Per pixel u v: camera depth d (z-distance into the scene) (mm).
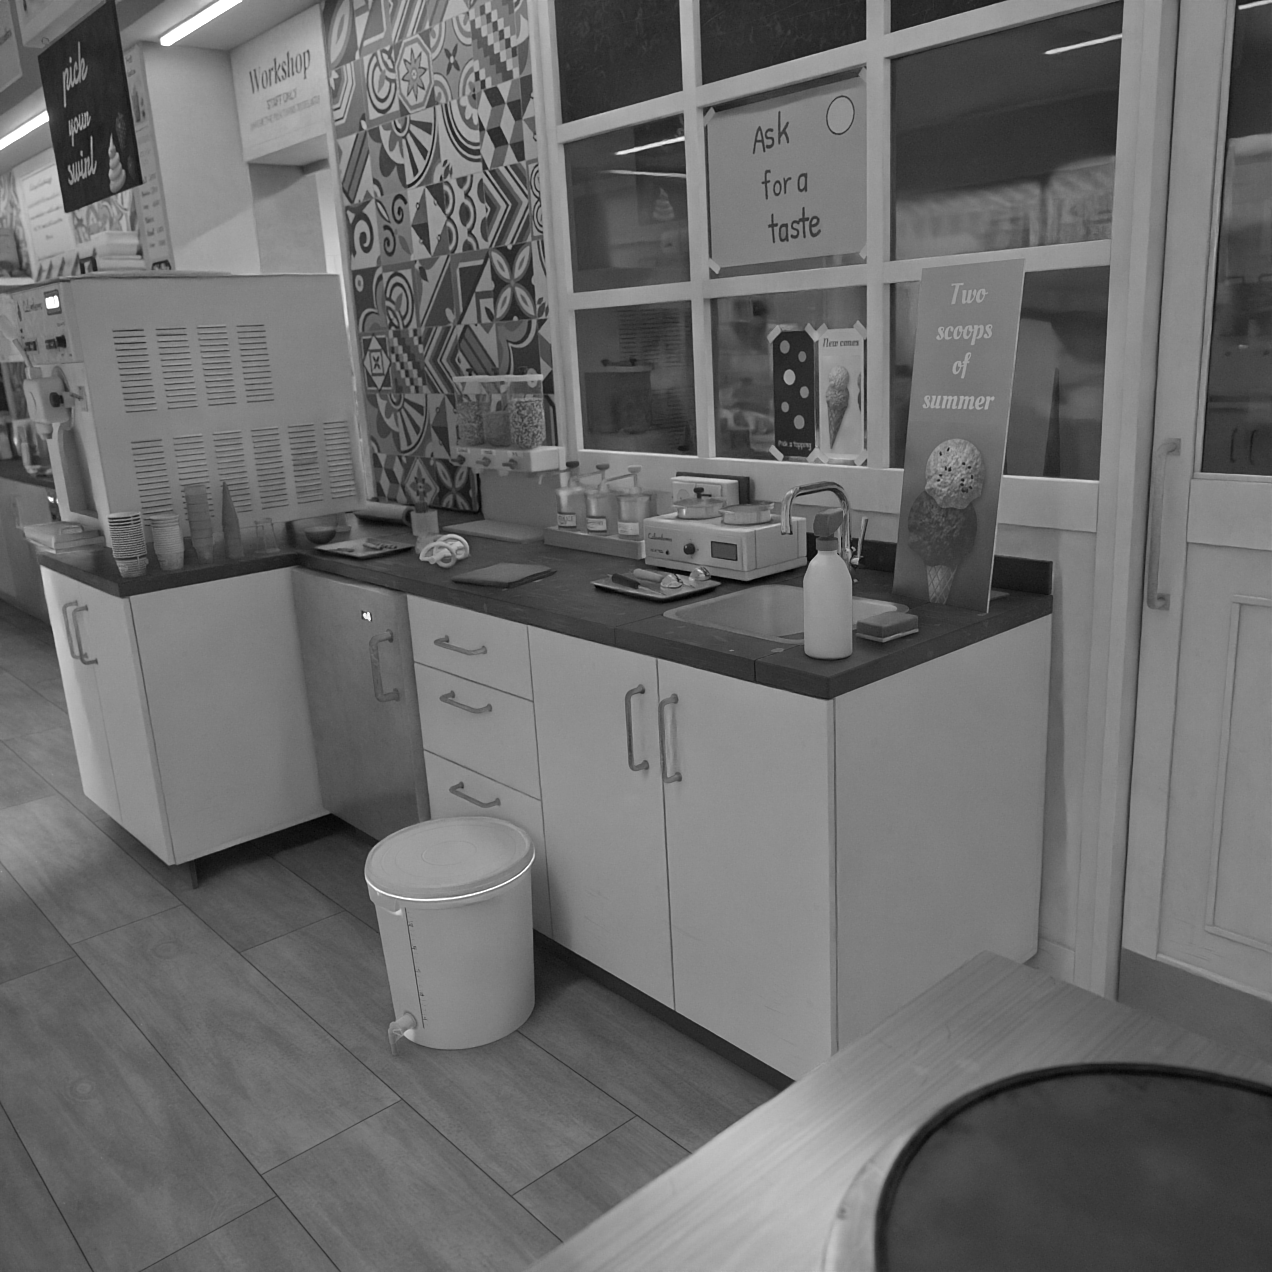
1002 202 5148
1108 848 2349
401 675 2910
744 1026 2215
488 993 2441
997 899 2364
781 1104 876
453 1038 2451
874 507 2631
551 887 2640
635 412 4237
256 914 3104
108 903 3215
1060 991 1001
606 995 2632
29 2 2994
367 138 3867
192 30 4157
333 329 3466
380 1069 2408
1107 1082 826
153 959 2901
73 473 3393
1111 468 2190
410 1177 2091
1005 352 2122
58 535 3127
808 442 2766
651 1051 2418
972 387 2187
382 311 4031
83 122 2942
